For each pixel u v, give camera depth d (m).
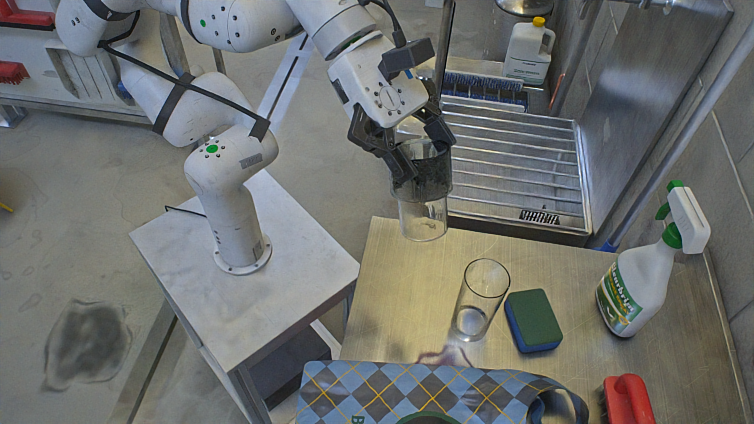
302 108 2.493
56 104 2.231
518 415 0.701
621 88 1.370
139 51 0.846
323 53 0.597
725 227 0.825
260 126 0.903
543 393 0.756
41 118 2.405
